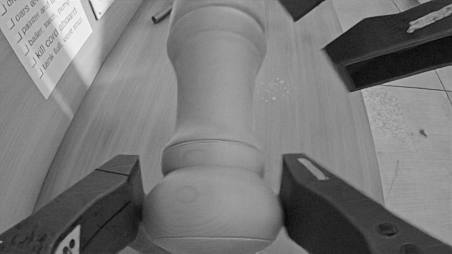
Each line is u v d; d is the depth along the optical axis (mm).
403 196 1187
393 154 1340
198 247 84
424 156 1304
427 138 1371
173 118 498
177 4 144
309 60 564
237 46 127
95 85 579
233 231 81
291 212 93
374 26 84
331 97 496
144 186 418
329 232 78
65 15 468
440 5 71
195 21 127
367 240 61
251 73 131
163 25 701
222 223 80
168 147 106
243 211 83
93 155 462
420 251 53
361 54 85
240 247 86
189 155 98
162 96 535
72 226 65
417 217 1107
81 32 529
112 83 576
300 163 100
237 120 111
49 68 443
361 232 64
